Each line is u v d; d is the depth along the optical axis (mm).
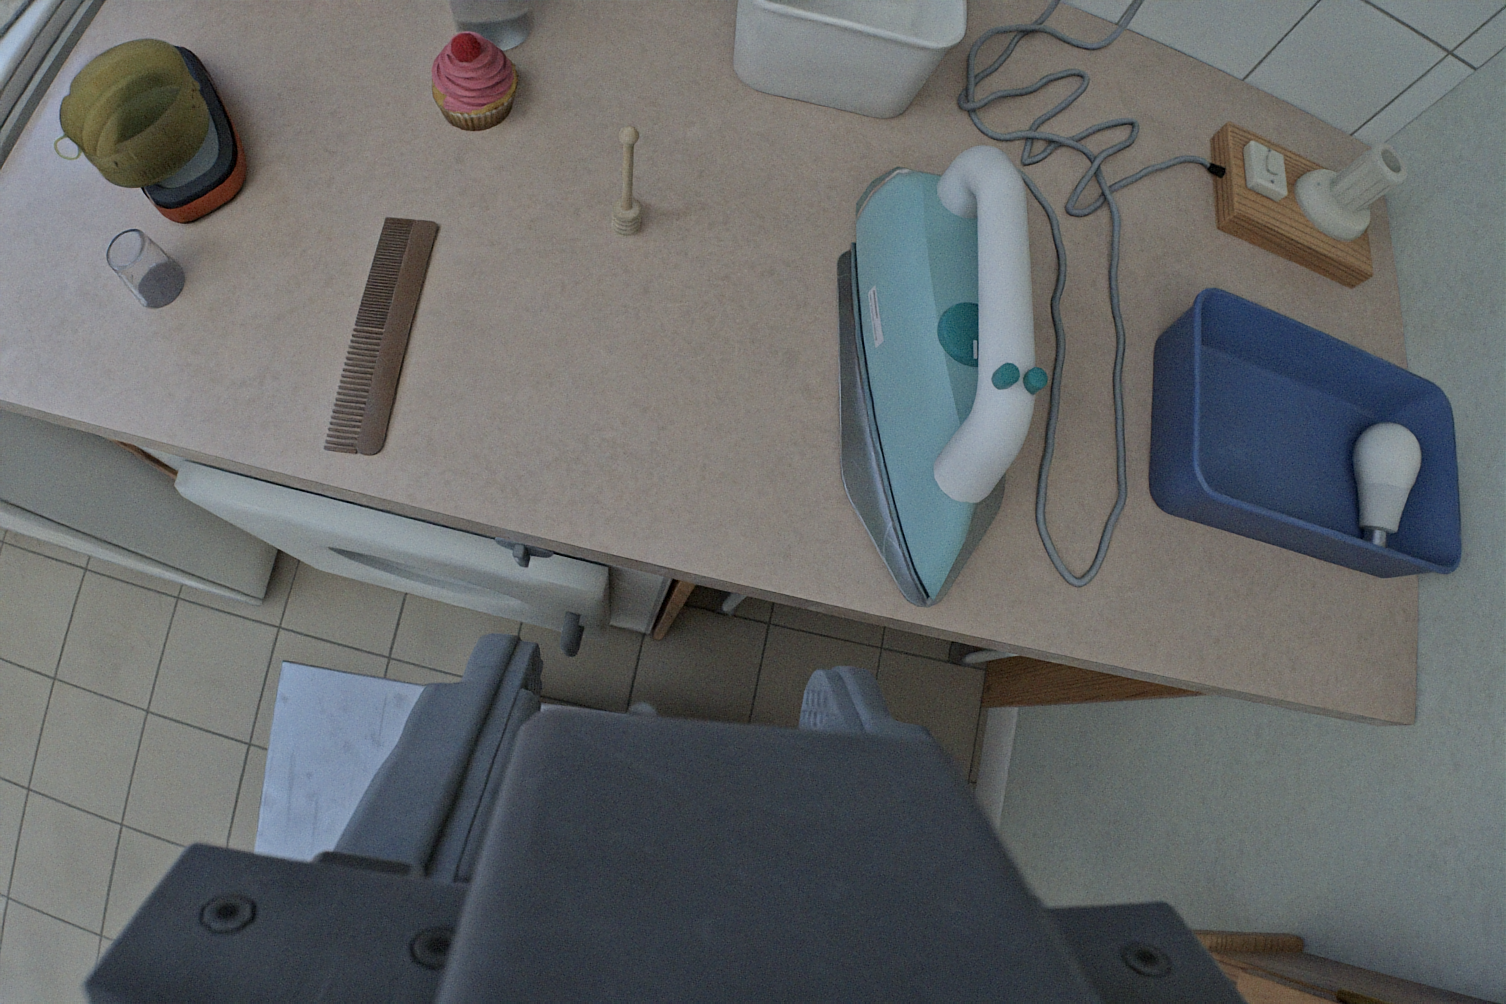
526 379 542
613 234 576
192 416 499
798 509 552
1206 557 597
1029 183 642
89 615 1243
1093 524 586
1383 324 694
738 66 610
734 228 593
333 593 1332
